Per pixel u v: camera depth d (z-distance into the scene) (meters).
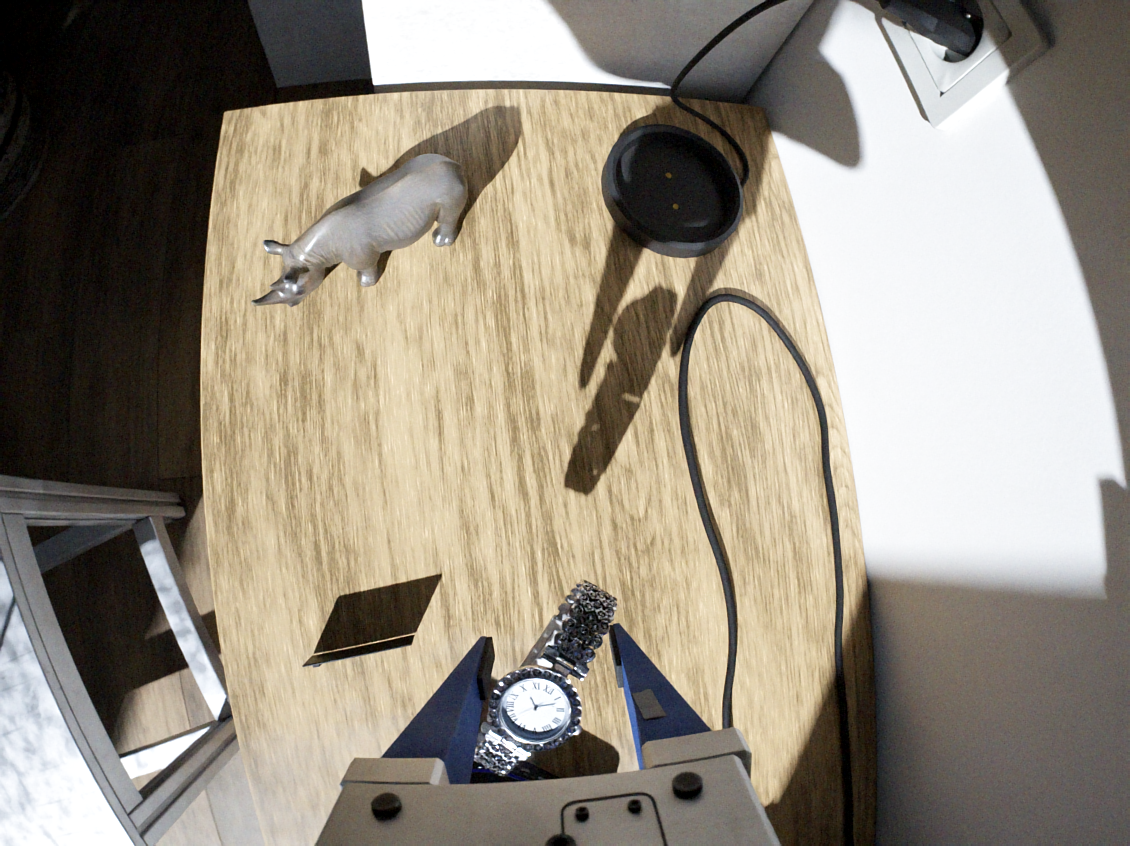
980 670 0.236
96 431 0.787
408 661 0.272
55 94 0.859
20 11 0.863
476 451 0.299
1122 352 0.158
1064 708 0.178
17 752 0.307
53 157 0.840
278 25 0.804
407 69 0.338
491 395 0.306
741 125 0.378
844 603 0.325
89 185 0.850
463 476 0.296
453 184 0.268
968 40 0.193
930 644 0.275
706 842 0.076
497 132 0.338
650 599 0.302
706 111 0.374
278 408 0.283
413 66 0.336
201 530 0.801
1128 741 0.138
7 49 0.842
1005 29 0.171
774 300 0.353
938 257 0.256
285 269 0.260
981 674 0.235
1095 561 0.173
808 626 0.318
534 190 0.334
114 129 0.878
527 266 0.324
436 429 0.297
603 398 0.318
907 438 0.295
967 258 0.237
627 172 0.343
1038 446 0.206
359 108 0.323
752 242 0.359
